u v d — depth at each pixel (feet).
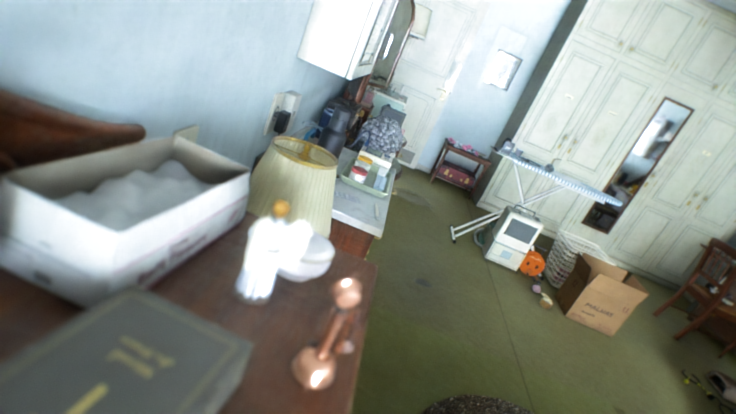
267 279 1.336
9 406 0.686
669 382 9.518
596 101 14.548
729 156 14.678
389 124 6.280
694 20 13.349
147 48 1.714
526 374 7.607
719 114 14.238
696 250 16.007
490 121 17.159
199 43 2.094
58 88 1.356
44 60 1.261
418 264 9.900
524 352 8.250
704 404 9.229
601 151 15.116
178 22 1.848
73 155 1.415
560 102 14.688
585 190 11.076
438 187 16.802
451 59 16.032
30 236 1.035
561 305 10.863
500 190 16.063
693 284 12.584
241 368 1.006
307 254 1.485
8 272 1.088
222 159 1.681
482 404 6.383
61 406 0.717
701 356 11.681
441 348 7.309
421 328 7.613
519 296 10.513
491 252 11.580
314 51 3.771
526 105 15.426
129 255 1.068
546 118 14.933
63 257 1.035
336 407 1.114
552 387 7.560
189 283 1.317
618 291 10.009
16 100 1.106
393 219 11.831
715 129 14.411
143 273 1.157
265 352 1.188
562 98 14.633
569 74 14.334
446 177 16.939
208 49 2.207
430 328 7.725
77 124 1.354
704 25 13.365
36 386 0.730
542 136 15.170
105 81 1.554
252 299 1.339
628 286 9.869
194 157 1.709
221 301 1.302
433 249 11.040
